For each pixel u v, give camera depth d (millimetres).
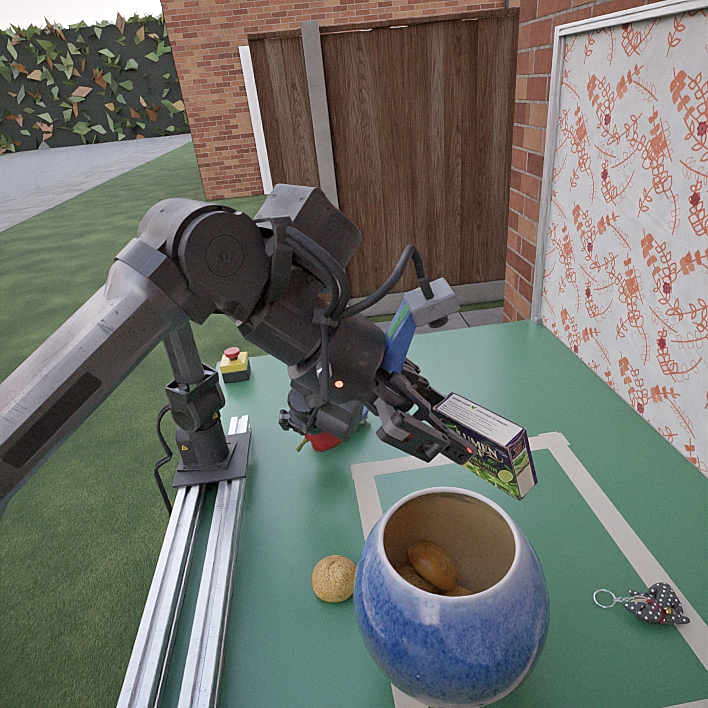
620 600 704
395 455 1019
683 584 717
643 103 920
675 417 950
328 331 390
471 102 3088
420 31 2878
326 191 3207
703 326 848
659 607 668
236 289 315
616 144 1014
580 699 600
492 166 3283
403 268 340
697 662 624
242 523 895
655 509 839
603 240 1106
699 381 875
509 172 3311
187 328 854
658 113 885
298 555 823
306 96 2980
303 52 2872
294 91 2961
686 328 889
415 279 3607
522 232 1836
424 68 2970
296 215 344
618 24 949
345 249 376
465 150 3219
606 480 906
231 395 1280
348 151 3151
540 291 1445
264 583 782
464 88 3047
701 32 770
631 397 1082
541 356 1310
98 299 299
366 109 3047
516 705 601
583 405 1108
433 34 2896
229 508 875
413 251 360
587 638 662
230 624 726
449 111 3099
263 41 2827
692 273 857
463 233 3480
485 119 3139
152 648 663
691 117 812
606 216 1082
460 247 3527
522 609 493
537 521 839
